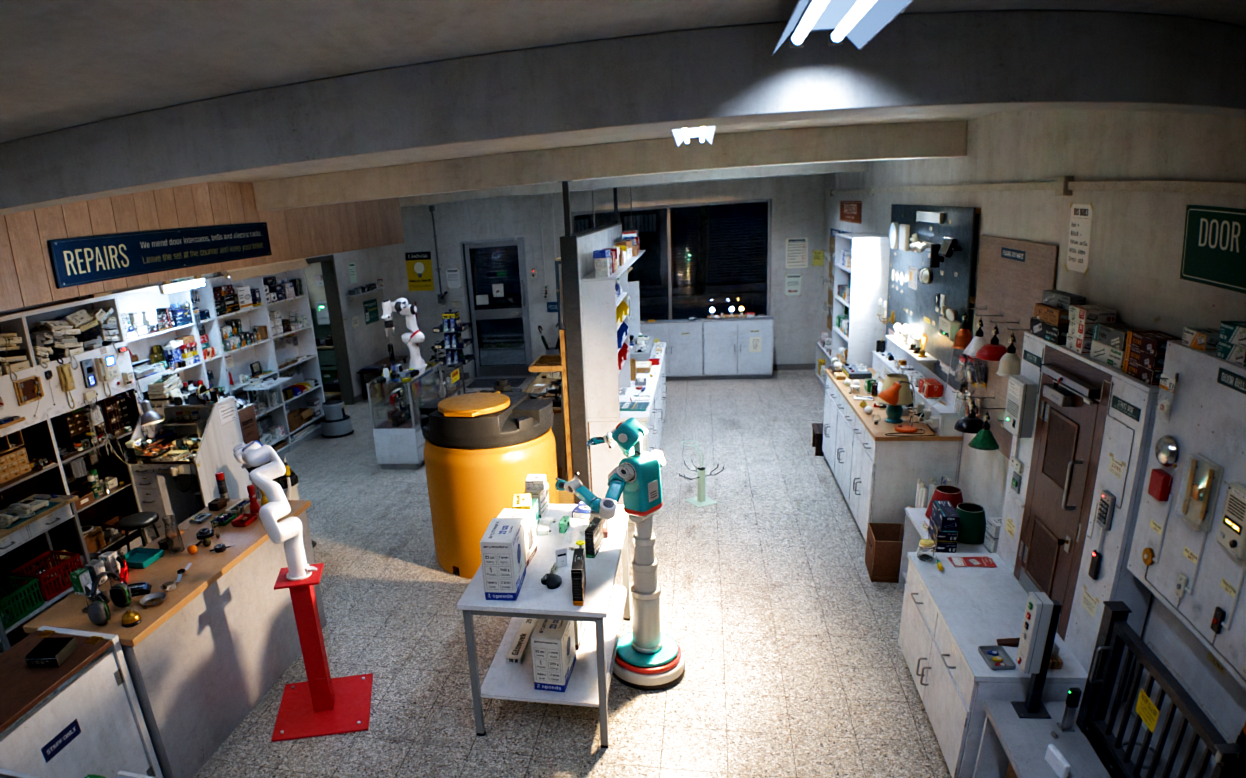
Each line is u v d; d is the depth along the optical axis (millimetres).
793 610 4504
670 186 10239
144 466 6069
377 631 4664
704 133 3940
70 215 3900
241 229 5442
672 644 4009
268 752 3624
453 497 5084
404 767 3463
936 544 3866
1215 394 1937
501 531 3429
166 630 3325
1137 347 2384
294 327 8752
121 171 2245
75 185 2301
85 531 5696
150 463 6016
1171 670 2288
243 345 7762
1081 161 2961
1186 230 2236
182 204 4819
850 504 5602
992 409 4105
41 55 1384
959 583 3414
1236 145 1901
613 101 1855
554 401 6356
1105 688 2359
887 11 1336
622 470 3596
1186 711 1858
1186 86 1507
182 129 2153
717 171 7520
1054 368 2963
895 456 4795
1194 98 1510
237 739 3733
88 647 2990
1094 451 2659
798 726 3500
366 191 5407
